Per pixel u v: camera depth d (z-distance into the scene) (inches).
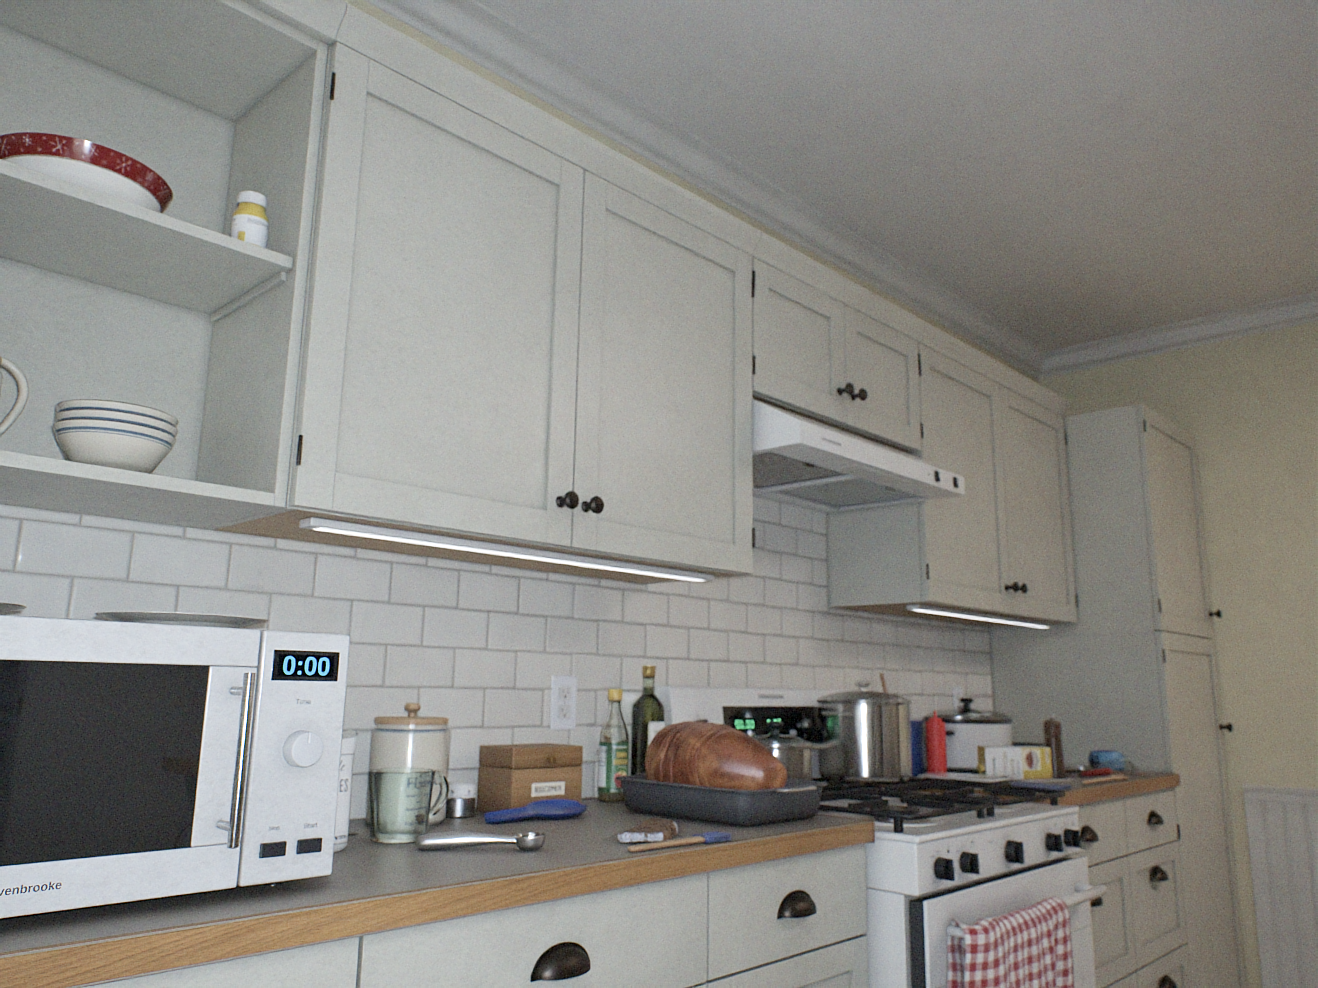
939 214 118.90
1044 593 128.92
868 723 95.87
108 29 59.34
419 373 62.79
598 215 76.14
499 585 80.73
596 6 83.63
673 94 95.82
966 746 116.36
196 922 38.79
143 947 36.84
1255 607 141.45
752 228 88.91
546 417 70.10
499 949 48.97
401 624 73.71
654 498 77.18
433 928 46.48
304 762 44.72
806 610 111.42
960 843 75.17
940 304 142.27
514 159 70.56
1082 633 134.34
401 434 61.26
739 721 95.12
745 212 112.34
